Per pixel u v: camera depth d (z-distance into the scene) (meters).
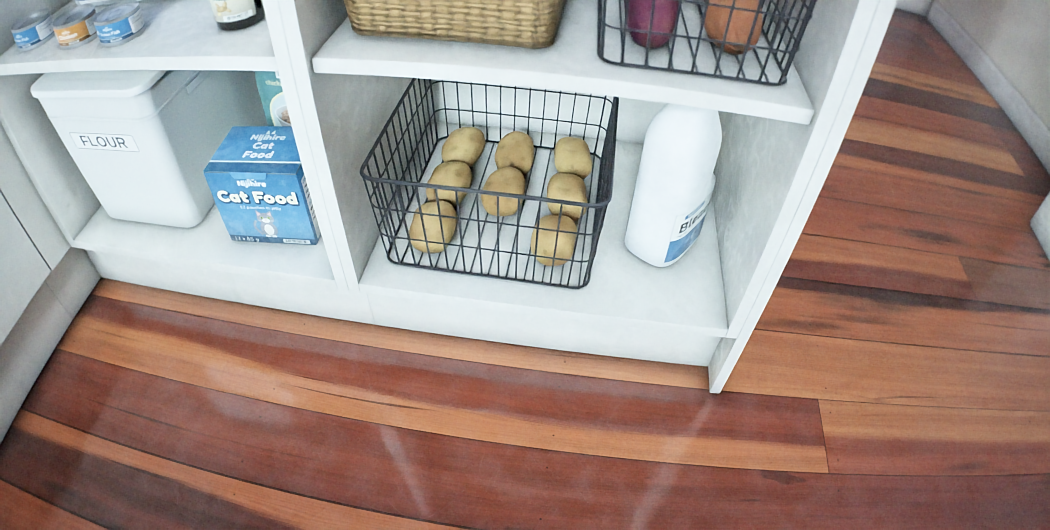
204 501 0.752
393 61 0.581
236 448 0.815
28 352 0.831
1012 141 1.545
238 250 0.866
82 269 0.966
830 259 1.140
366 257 0.855
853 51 0.490
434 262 0.866
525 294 0.832
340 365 0.930
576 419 0.885
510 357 0.958
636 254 0.882
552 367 0.948
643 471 0.828
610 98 1.030
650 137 0.748
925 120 1.566
